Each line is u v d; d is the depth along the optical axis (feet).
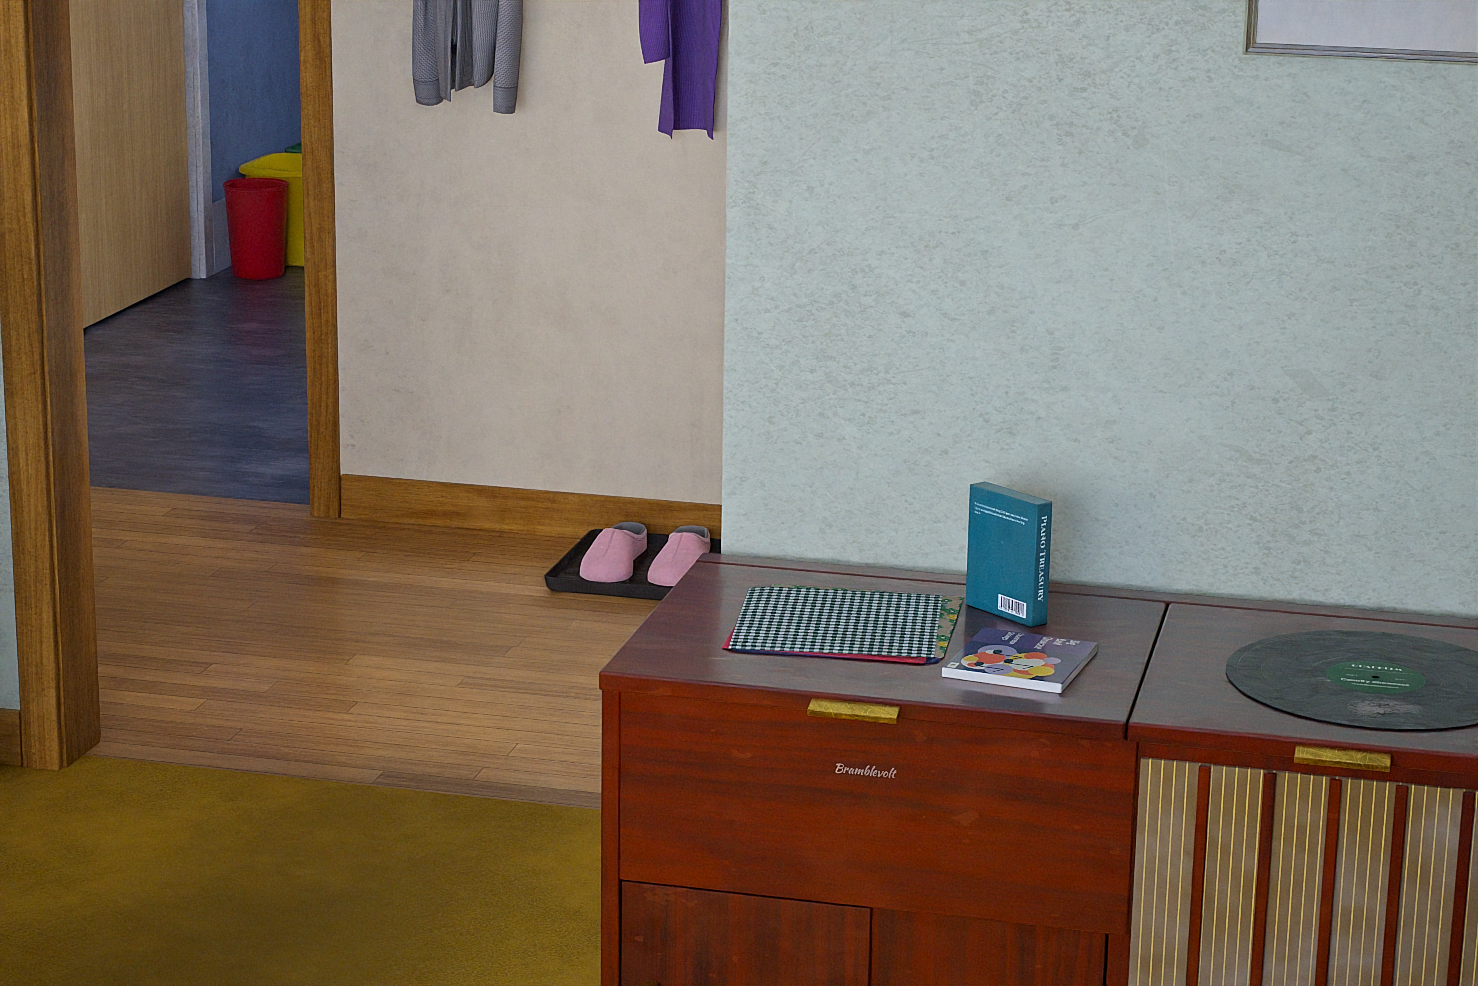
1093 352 11.053
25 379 14.988
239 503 20.253
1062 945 10.136
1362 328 10.801
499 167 19.109
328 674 17.015
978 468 11.270
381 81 19.146
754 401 11.408
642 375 19.245
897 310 11.186
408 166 19.251
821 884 10.235
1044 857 10.020
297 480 20.811
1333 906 9.839
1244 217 10.797
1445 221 10.636
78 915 13.823
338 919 13.824
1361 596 11.054
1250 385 10.949
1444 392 10.791
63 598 15.378
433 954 13.478
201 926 13.728
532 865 14.455
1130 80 10.766
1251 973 9.949
